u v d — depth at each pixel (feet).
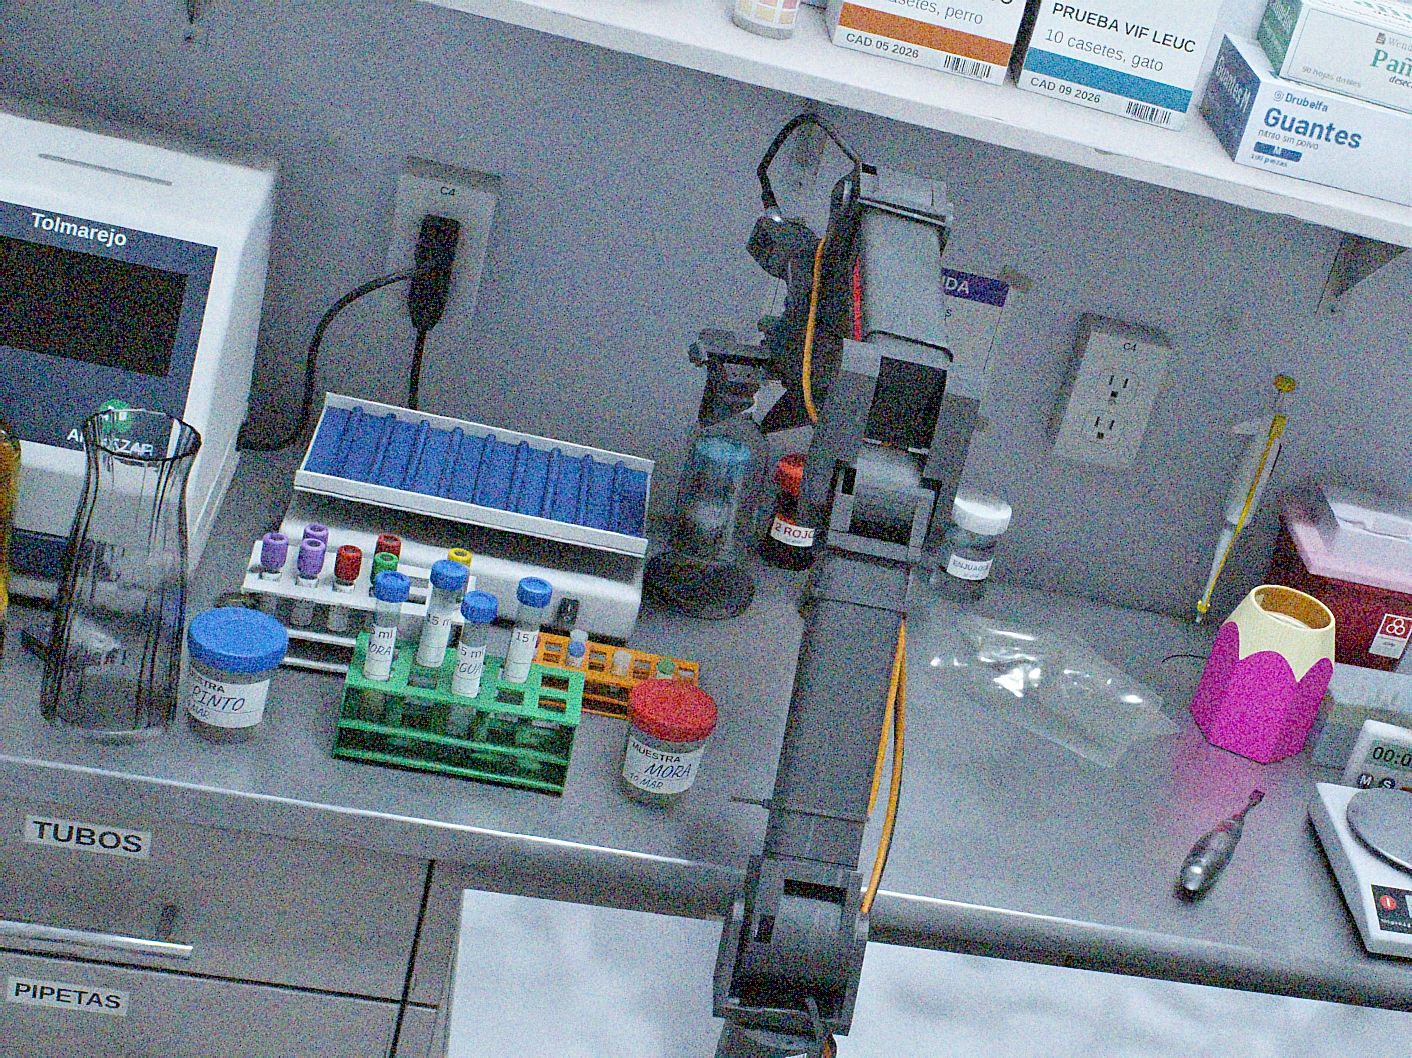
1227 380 6.376
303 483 5.284
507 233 5.860
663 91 5.741
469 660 4.823
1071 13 5.491
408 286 5.747
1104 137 5.413
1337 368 6.410
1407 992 5.410
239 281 5.006
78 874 4.754
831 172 5.910
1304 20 5.480
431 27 5.578
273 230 5.765
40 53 5.470
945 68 5.489
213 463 5.199
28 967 4.847
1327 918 5.487
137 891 4.795
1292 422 6.472
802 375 5.289
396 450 5.562
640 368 6.096
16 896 4.757
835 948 4.296
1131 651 6.402
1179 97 5.617
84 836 4.709
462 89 5.663
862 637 4.372
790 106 5.808
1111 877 5.362
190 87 5.562
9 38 5.443
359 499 5.323
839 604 4.365
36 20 5.432
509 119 5.717
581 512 5.529
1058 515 6.506
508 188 5.803
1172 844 5.571
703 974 4.718
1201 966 5.276
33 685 4.776
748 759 5.340
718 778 5.234
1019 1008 4.936
